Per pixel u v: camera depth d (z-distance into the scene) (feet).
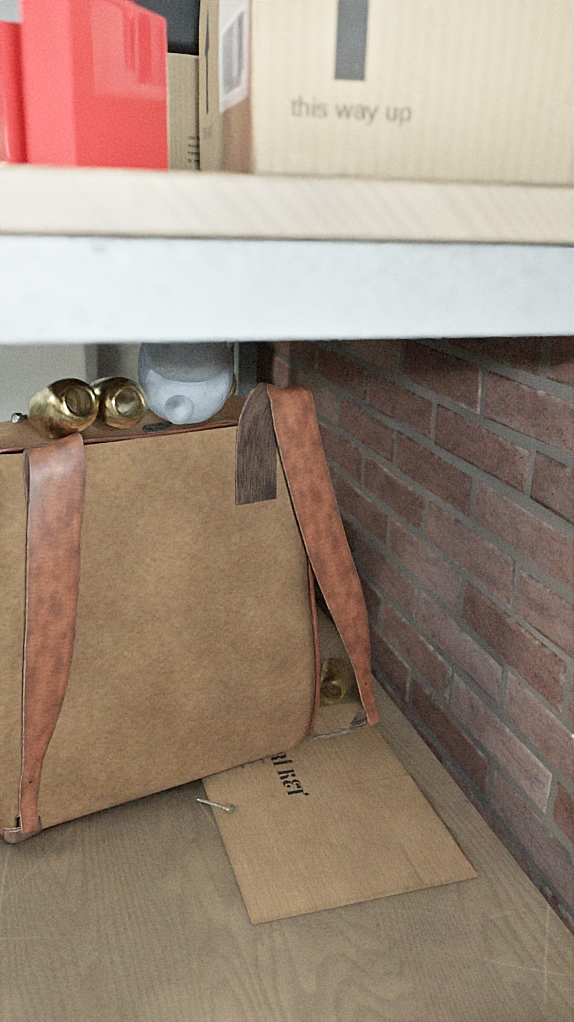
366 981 2.284
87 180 1.006
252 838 2.754
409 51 1.308
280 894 2.538
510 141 1.380
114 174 1.014
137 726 2.792
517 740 3.189
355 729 3.161
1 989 2.226
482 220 1.162
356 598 2.894
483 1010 2.213
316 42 1.285
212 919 2.461
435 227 1.146
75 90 1.114
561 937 2.441
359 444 4.452
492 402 3.179
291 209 1.084
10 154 1.456
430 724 3.867
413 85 1.326
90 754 2.741
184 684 2.834
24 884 2.561
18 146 1.460
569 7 1.326
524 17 1.319
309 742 3.244
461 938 2.426
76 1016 2.160
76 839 2.744
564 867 2.952
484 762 3.432
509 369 3.074
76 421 2.310
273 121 1.315
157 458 2.551
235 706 2.966
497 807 3.353
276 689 3.026
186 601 2.741
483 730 3.413
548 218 1.188
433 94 1.335
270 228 1.084
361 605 2.915
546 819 3.053
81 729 2.696
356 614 2.920
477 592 3.384
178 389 2.441
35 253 1.070
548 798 3.032
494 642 3.282
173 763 2.916
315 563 2.762
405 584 4.017
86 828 2.793
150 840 2.751
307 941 2.399
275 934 2.418
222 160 1.691
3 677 2.526
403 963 2.341
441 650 3.735
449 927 2.461
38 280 1.081
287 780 3.031
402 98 1.330
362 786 3.013
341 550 2.796
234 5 1.459
